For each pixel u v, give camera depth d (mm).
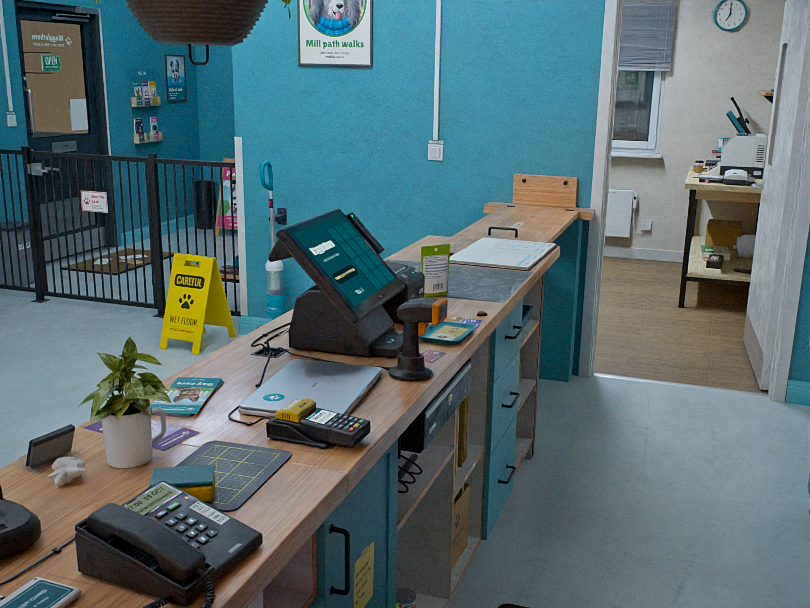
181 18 1627
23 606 1129
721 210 7668
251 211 5282
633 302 6466
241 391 1925
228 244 8270
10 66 6619
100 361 4956
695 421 4268
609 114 4483
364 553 1812
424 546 2603
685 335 5673
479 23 4580
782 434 4135
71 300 6214
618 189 7827
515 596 2817
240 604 1208
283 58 4976
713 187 6054
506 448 3146
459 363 2225
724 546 3142
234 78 5104
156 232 5714
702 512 3382
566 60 4486
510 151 4692
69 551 1282
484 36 4588
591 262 4684
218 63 8862
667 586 2889
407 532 2610
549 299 4691
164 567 1161
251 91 5089
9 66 6610
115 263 7317
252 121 5134
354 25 4788
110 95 7738
